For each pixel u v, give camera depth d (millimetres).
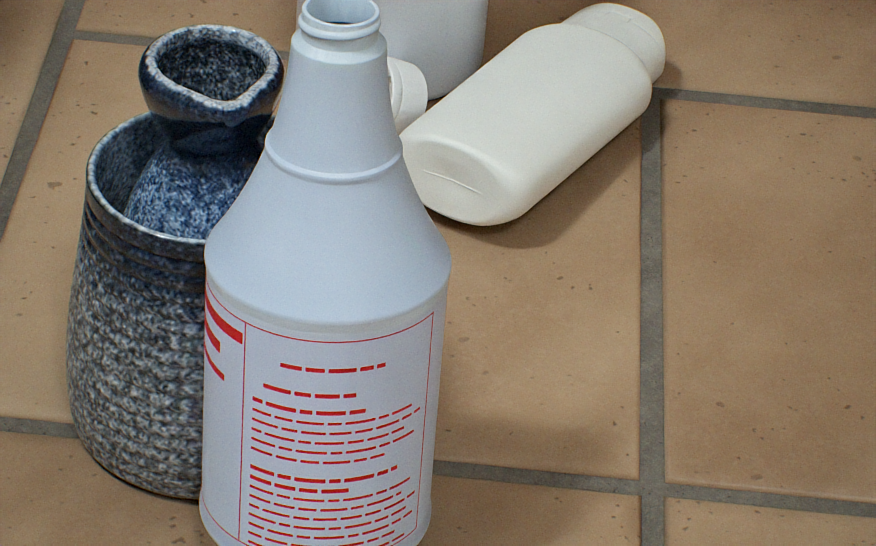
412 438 844
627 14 1151
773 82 1176
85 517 904
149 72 844
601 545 912
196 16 1184
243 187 867
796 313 1033
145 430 891
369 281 801
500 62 1101
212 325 829
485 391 977
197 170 862
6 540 892
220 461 851
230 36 869
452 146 1033
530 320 1016
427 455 861
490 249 1052
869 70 1191
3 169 1074
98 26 1170
